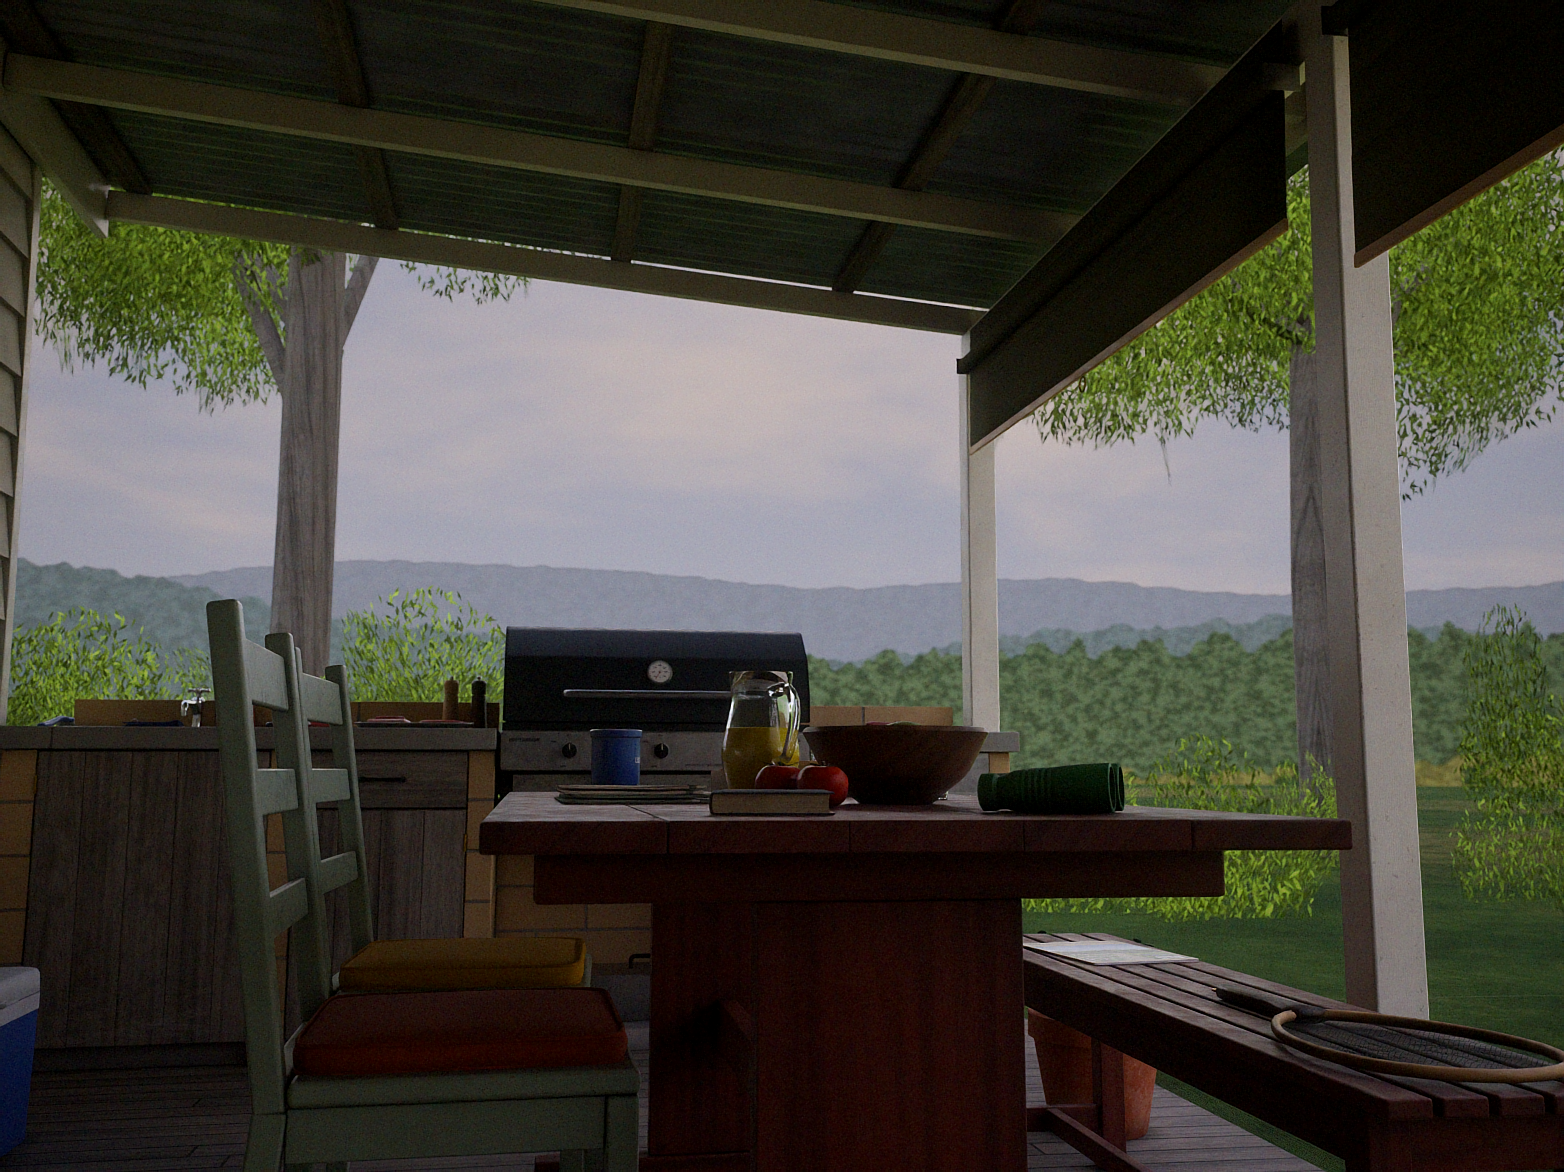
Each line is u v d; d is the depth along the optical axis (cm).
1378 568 260.0
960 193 423.9
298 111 388.6
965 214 417.3
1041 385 419.3
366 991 214.1
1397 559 260.8
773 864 150.1
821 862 150.9
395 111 403.4
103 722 445.6
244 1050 389.8
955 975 152.6
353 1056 156.4
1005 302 455.5
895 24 322.7
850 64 355.6
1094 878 155.6
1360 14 259.4
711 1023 274.9
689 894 148.2
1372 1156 154.4
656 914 275.7
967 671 487.3
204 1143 307.6
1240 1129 321.1
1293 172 368.0
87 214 448.7
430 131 394.0
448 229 487.7
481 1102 156.2
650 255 497.3
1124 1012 220.7
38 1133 317.1
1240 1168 289.8
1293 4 290.9
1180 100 333.8
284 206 479.6
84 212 447.1
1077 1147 270.9
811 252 479.4
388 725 408.7
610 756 272.6
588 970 237.7
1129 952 266.2
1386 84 252.3
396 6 346.2
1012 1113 151.8
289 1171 187.2
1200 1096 354.3
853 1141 148.7
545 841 129.9
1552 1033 445.0
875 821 135.2
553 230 479.2
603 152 401.4
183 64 384.2
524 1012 173.1
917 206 415.1
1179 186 332.4
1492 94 223.9
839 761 193.3
